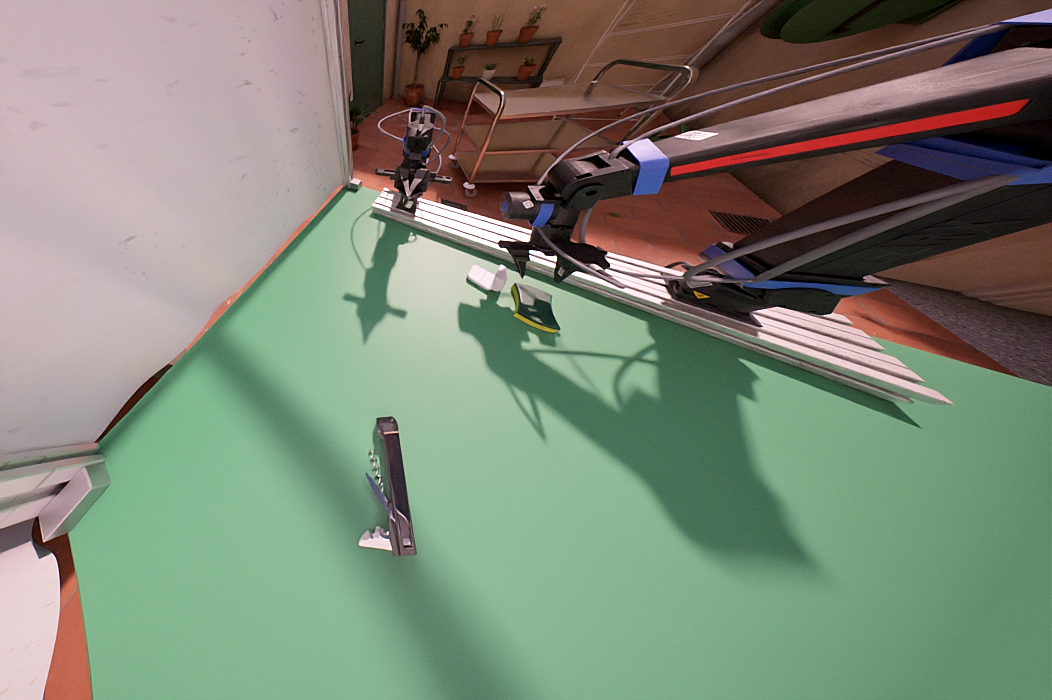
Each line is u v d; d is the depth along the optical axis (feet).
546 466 1.292
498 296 1.888
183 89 1.277
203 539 1.232
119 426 1.544
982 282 4.319
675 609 1.119
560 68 9.771
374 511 1.214
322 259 2.286
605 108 4.671
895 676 1.118
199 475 1.353
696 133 1.152
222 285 1.945
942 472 1.410
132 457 1.444
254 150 1.783
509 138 5.875
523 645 1.059
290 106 1.934
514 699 1.018
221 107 1.470
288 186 2.270
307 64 1.994
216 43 1.354
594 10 8.693
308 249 2.397
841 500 1.321
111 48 1.035
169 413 1.543
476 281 1.939
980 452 1.464
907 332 4.043
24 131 0.952
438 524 1.187
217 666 1.079
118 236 1.266
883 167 1.182
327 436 1.382
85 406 1.437
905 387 1.489
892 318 4.154
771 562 1.203
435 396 1.466
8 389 1.188
